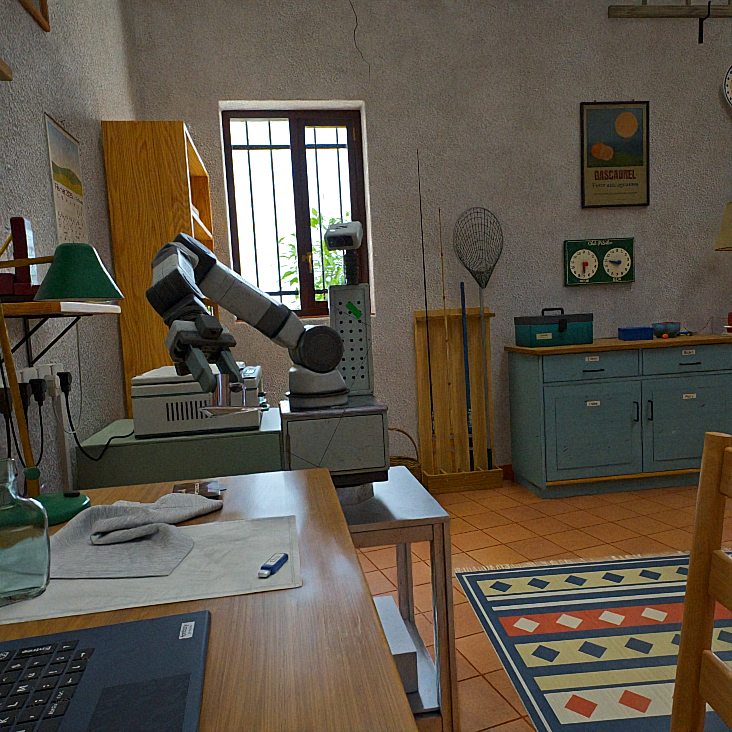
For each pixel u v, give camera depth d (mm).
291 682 530
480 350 3612
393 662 552
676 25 3672
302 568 764
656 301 3794
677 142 3732
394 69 3453
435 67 3485
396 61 3451
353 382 1641
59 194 1863
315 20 3371
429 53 3474
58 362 1767
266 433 1870
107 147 2367
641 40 3648
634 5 3572
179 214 2423
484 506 3260
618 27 3622
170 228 2422
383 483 1643
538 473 3333
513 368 3584
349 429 1448
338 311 1620
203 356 943
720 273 3841
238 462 1864
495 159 3577
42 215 1725
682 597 2174
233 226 3536
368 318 1631
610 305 3753
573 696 1662
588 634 1961
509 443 3728
